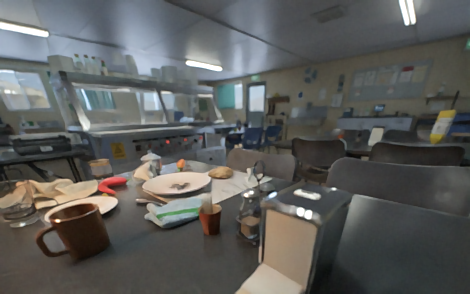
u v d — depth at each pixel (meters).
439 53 4.041
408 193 0.715
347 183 0.807
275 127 3.709
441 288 0.305
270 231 0.301
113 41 3.667
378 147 1.287
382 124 4.681
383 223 0.486
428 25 3.329
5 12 2.598
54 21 2.868
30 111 4.971
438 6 2.729
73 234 0.362
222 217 0.535
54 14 2.679
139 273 0.350
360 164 0.778
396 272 0.337
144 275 0.345
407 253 0.382
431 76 4.221
